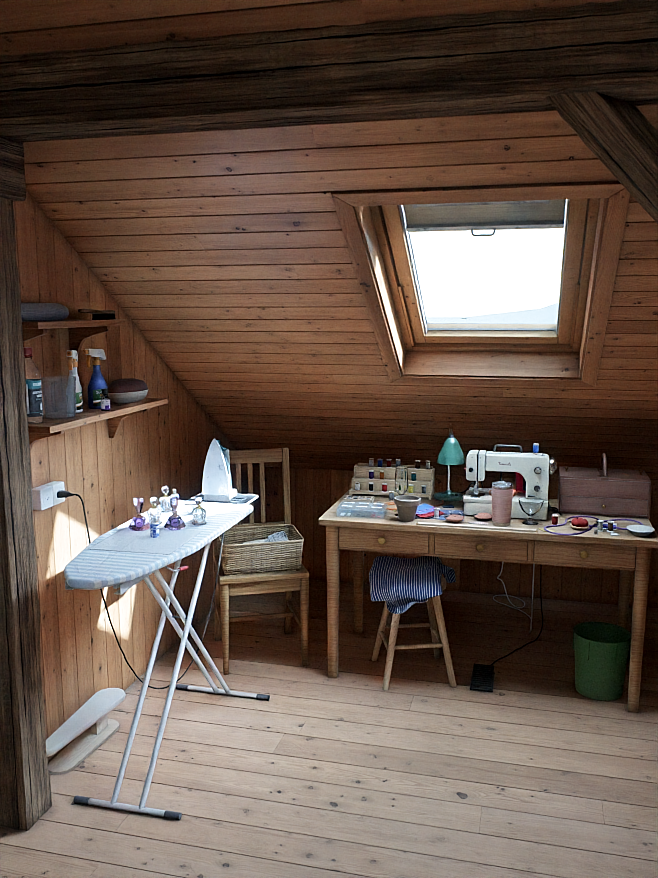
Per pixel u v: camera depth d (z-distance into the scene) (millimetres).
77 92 2177
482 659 3895
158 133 2419
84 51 2156
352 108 2040
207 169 2536
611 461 4226
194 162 2514
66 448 3060
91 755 3063
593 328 3060
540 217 2779
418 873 2421
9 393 2444
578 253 2896
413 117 2139
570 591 4660
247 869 2440
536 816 2692
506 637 4155
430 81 1949
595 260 2712
